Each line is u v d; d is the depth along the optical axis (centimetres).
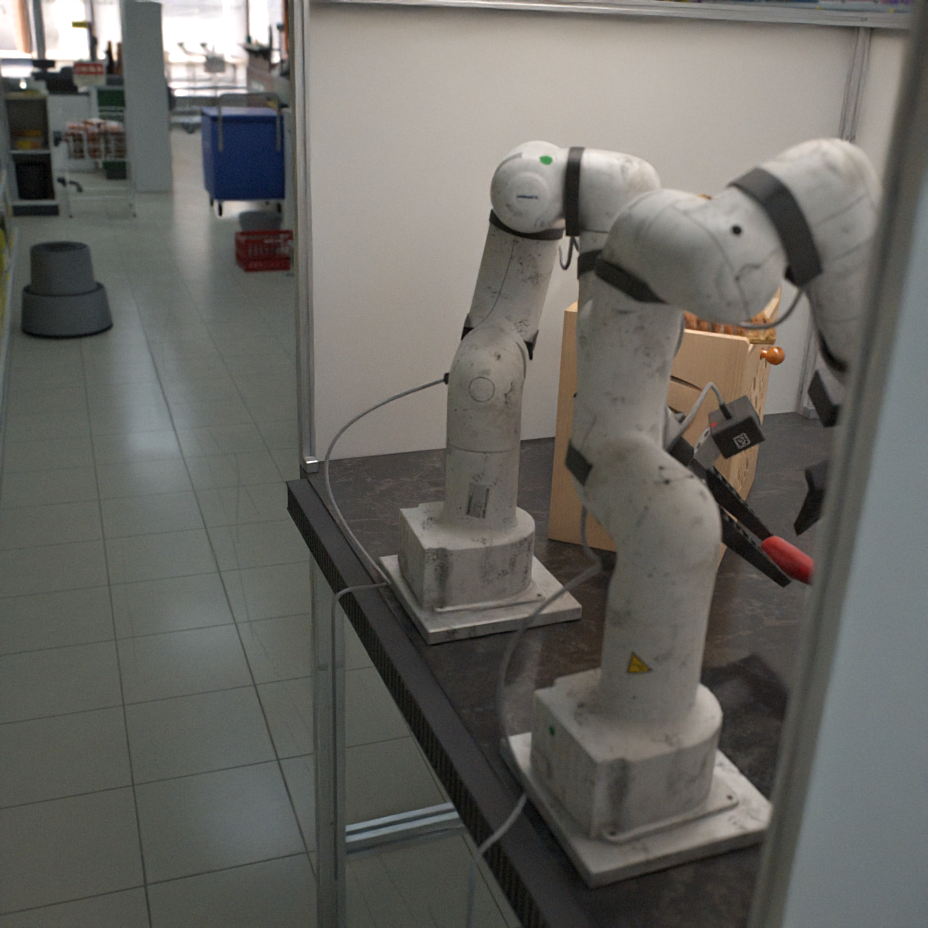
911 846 60.9
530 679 111.7
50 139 793.5
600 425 91.5
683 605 84.3
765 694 110.8
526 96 153.7
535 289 123.4
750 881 86.5
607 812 87.4
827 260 78.0
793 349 187.3
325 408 160.0
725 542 115.0
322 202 148.8
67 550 325.5
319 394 158.9
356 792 230.5
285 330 553.8
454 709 107.1
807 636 54.5
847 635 52.5
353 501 150.1
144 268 668.5
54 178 804.0
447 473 120.4
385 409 163.6
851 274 78.2
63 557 321.4
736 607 127.1
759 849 89.9
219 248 730.9
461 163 153.9
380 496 152.0
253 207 882.2
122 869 207.2
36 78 990.9
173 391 461.1
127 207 860.6
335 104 144.6
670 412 116.6
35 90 777.0
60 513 348.5
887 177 46.2
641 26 156.0
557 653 116.5
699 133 165.7
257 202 905.0
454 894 204.8
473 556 118.3
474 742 102.2
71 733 244.9
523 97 153.6
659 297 83.3
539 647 117.4
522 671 113.0
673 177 166.8
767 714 107.6
